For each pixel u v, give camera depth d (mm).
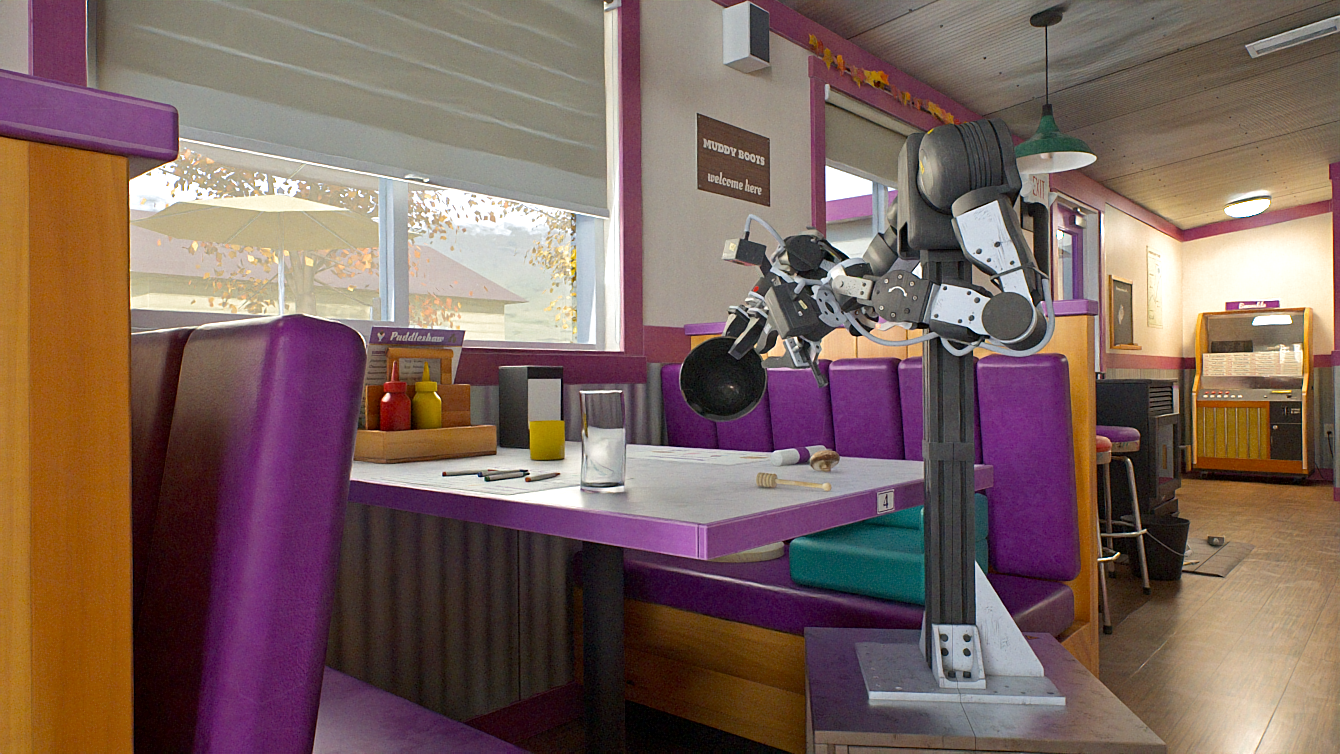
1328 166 6220
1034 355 1868
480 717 2093
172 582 640
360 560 1865
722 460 1658
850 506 1154
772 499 1121
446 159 2073
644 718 2220
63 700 488
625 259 2478
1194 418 7454
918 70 3815
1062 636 1826
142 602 680
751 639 1931
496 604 2145
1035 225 4927
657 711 2190
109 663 505
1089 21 3503
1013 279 1017
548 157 2312
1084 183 5762
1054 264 5289
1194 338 7998
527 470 1465
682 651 2063
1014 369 1879
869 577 1756
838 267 1144
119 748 508
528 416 2005
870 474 1400
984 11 3328
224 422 624
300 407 598
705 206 2782
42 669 480
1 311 468
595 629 1565
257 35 1742
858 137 3565
